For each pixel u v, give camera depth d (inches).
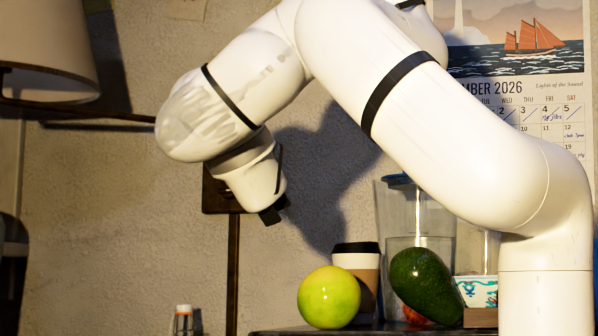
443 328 40.41
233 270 59.18
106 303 60.62
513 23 58.81
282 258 59.19
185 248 60.30
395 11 30.25
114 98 62.57
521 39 58.58
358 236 58.62
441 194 25.53
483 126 25.17
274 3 61.72
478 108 25.55
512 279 27.99
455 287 42.22
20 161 62.53
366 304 44.79
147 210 61.07
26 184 62.69
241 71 32.76
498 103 58.24
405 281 41.24
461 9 59.47
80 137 62.55
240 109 33.35
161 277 60.28
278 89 33.24
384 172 58.94
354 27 27.40
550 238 28.17
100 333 60.39
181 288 59.96
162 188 61.13
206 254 60.02
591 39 58.07
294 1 33.70
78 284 61.10
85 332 60.56
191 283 59.90
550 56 58.14
